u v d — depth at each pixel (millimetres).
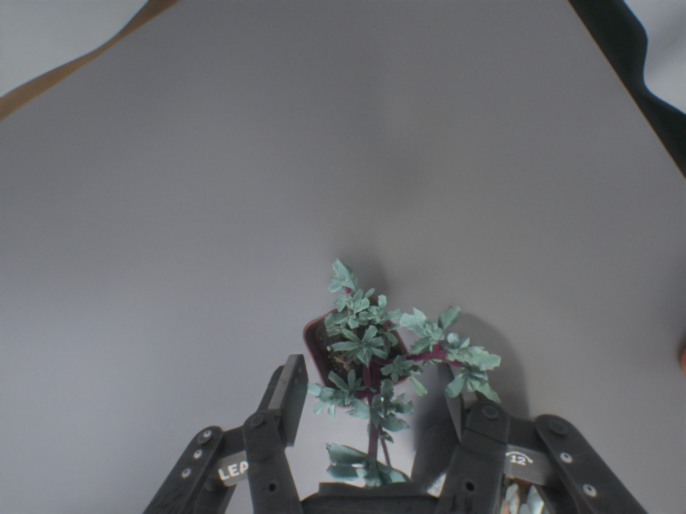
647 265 232
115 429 293
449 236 254
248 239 280
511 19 253
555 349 239
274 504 77
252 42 287
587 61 243
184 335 286
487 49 255
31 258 315
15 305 315
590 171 240
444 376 131
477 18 257
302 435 266
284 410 116
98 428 296
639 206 234
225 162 287
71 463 298
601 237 237
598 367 234
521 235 246
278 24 284
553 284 241
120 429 292
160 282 292
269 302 275
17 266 317
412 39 265
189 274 288
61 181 313
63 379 303
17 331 314
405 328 256
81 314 303
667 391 226
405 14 267
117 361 295
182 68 297
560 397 237
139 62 305
